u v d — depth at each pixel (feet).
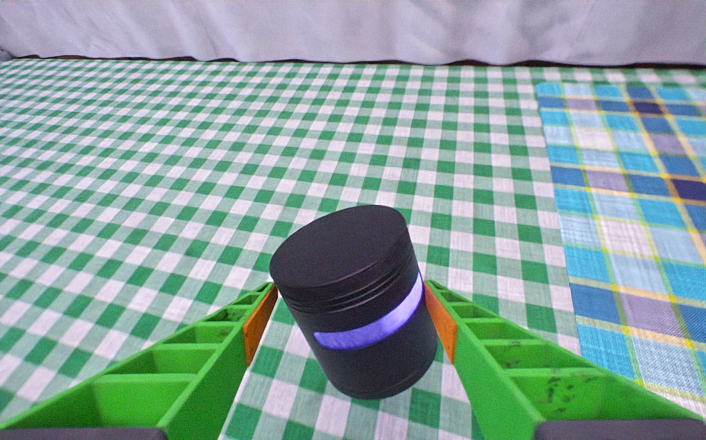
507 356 0.260
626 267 0.768
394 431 0.608
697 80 1.241
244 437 0.628
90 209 1.130
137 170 1.254
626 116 1.138
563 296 0.743
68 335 0.816
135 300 0.863
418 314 0.386
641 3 1.189
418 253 0.863
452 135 1.183
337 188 1.063
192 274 0.898
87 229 1.065
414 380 0.400
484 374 0.239
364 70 1.603
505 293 0.763
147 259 0.952
